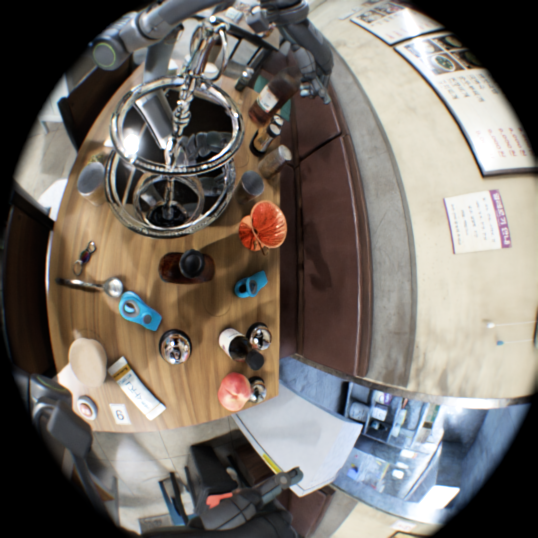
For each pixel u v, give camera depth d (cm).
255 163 48.1
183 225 26.9
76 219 15.5
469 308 29.2
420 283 47.2
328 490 56.6
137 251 26.8
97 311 19.6
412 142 43.2
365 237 63.0
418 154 42.4
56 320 10.9
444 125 27.2
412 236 49.5
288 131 100.4
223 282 40.3
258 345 41.4
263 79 86.8
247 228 45.2
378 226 62.4
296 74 94.7
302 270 94.0
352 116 66.7
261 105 40.8
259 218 43.6
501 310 16.5
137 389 22.5
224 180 32.5
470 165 23.1
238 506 5.1
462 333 30.4
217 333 38.4
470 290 29.4
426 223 44.5
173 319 31.6
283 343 86.8
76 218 15.4
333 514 45.6
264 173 48.7
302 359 97.0
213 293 38.5
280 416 79.3
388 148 53.3
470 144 19.1
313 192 83.3
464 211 29.9
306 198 87.7
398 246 55.0
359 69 53.2
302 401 79.0
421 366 42.5
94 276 19.6
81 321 16.4
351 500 42.8
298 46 10.8
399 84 37.2
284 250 90.5
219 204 30.6
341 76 66.0
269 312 49.2
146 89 9.8
